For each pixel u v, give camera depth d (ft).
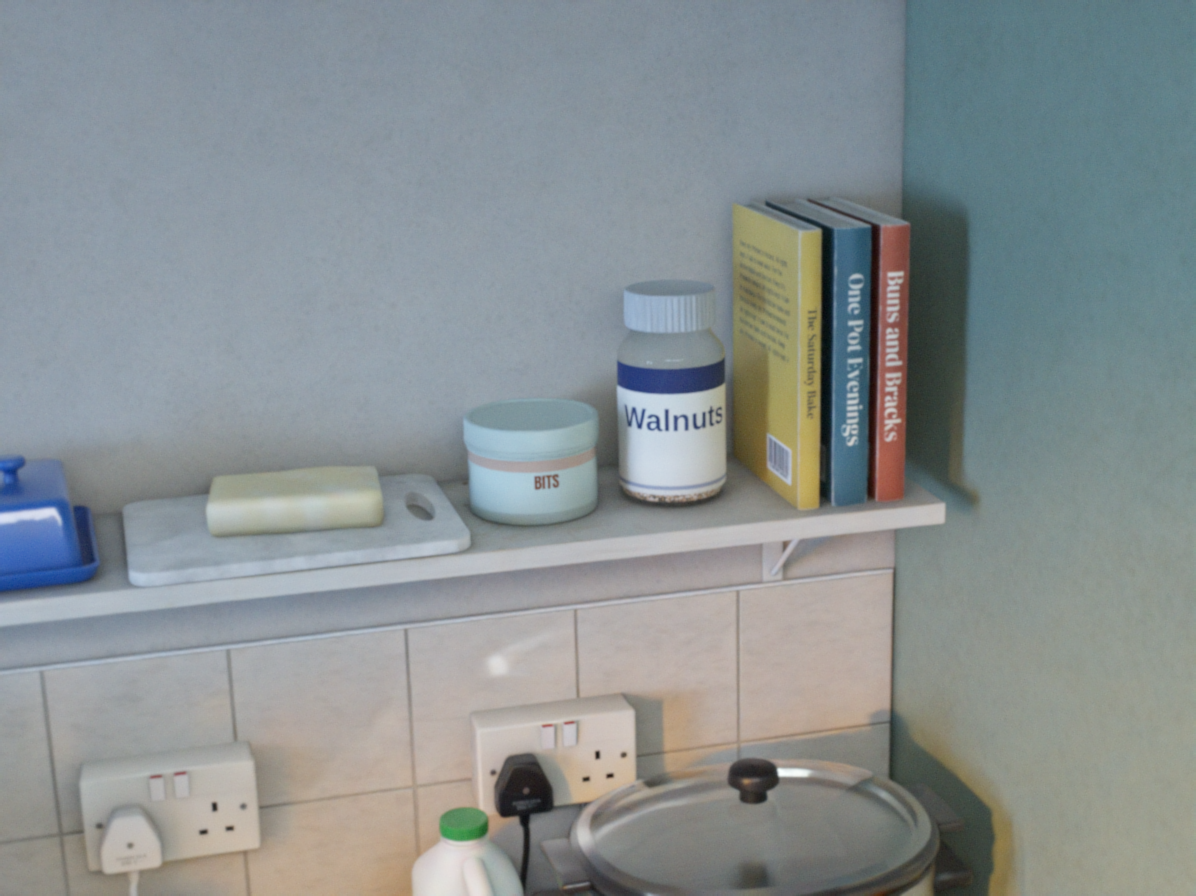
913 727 5.719
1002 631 5.048
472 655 5.447
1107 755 4.542
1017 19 4.644
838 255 4.805
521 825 5.422
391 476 5.232
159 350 5.006
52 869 5.286
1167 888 4.322
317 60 4.913
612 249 5.259
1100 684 4.544
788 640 5.704
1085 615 4.585
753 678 5.707
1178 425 4.092
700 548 4.848
